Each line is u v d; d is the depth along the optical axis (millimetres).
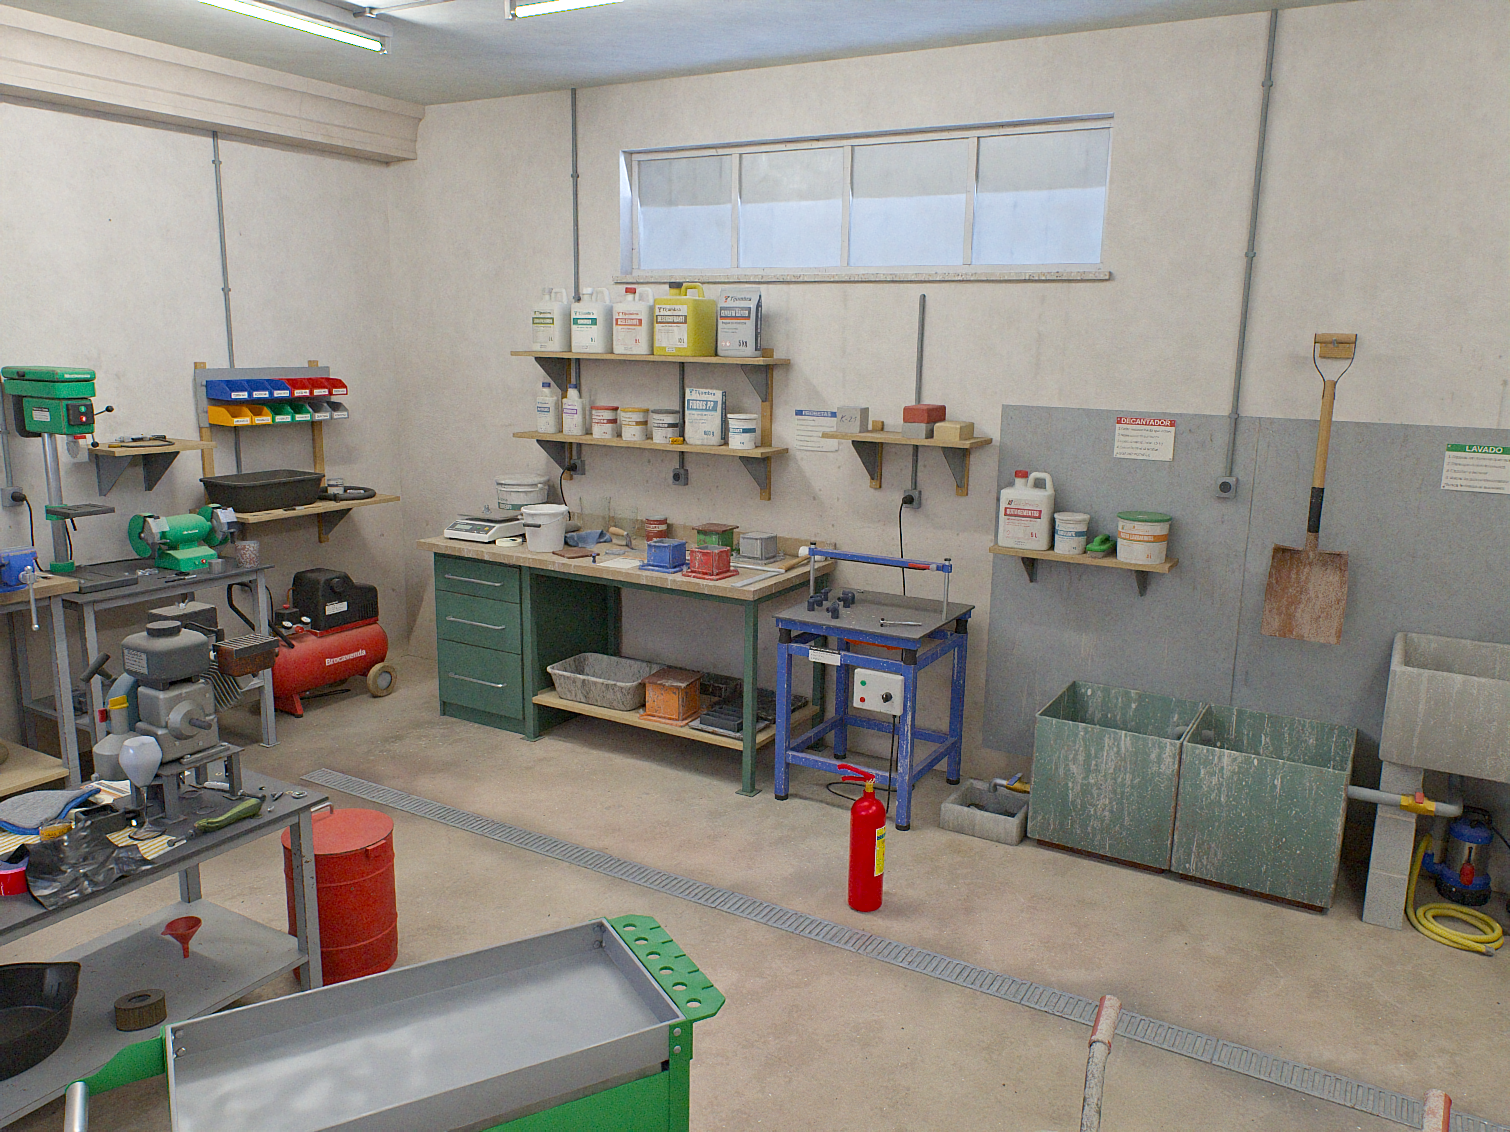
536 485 5395
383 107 5425
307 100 5110
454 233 5671
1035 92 4157
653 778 4651
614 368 5312
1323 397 3742
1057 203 4287
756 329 4707
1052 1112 2690
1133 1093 2763
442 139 5610
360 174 5698
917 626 4188
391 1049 1721
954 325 4454
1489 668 3685
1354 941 3488
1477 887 3706
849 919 3560
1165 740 3775
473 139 5512
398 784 4539
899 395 4618
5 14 3978
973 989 3191
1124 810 3884
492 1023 1790
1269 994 3195
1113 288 4131
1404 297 3682
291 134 5083
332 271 5620
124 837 2633
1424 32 3540
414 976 1850
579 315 5099
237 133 5038
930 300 4486
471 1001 1848
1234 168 3869
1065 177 4257
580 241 5291
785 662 4342
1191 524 4124
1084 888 3791
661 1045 1706
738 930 3481
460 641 5183
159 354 4904
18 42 4074
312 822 3204
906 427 4347
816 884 3782
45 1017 2644
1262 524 4004
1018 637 4526
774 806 4399
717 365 5028
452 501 5981
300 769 4672
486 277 5613
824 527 4891
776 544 4849
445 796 4432
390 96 5416
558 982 1906
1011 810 4352
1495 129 3490
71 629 4714
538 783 4576
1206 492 4081
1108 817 3916
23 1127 2572
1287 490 3946
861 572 4837
